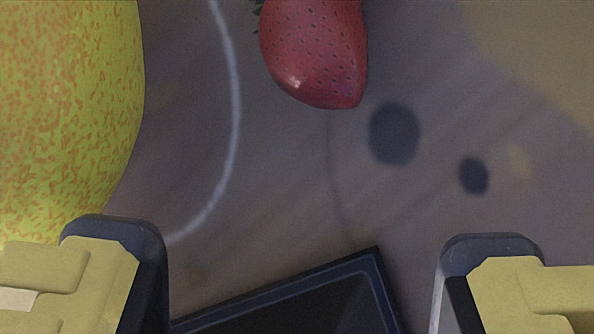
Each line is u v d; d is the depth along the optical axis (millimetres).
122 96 192
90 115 184
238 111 222
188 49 224
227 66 221
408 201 212
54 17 174
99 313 108
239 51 219
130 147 203
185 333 238
